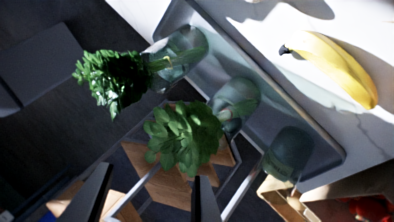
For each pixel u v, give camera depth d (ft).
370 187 2.287
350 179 2.578
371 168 2.462
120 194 5.598
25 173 18.614
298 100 2.135
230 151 7.714
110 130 10.588
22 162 17.741
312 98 2.071
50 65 8.202
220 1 2.038
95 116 10.605
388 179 2.200
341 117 2.036
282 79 2.112
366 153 2.083
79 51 8.758
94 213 0.379
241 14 2.011
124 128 10.051
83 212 0.366
